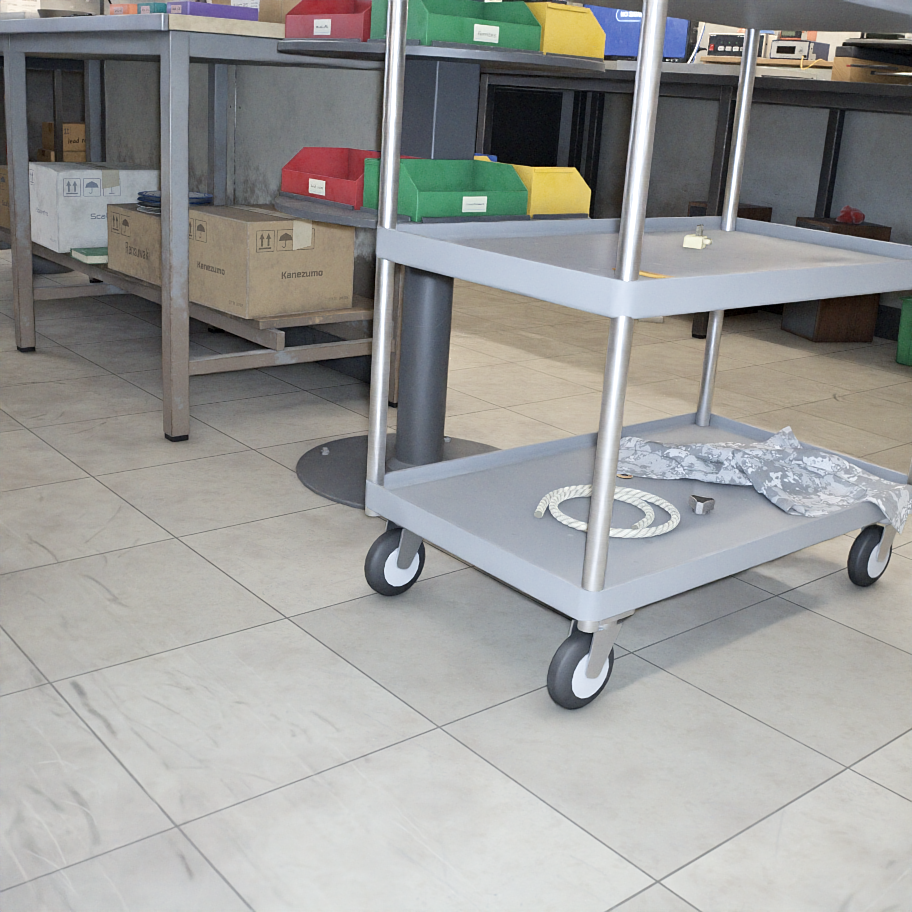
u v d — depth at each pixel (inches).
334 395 103.57
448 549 56.89
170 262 83.07
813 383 120.79
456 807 45.25
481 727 51.14
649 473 68.47
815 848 43.98
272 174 115.97
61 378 103.25
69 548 67.01
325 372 111.50
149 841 41.87
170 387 86.04
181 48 78.95
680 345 135.15
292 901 39.32
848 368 129.25
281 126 113.35
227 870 40.64
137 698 51.50
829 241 70.59
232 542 69.56
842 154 149.17
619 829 44.50
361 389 106.20
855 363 132.17
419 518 58.39
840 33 146.57
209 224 93.07
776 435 75.74
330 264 95.73
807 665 58.80
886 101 116.13
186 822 43.13
